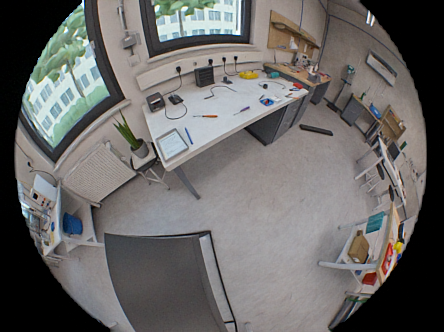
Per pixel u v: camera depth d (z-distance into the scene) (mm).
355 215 820
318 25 939
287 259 756
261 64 1312
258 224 1010
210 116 658
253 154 1481
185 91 892
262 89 903
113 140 836
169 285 231
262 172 1335
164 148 536
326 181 1203
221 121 643
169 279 249
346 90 1822
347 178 1180
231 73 1152
